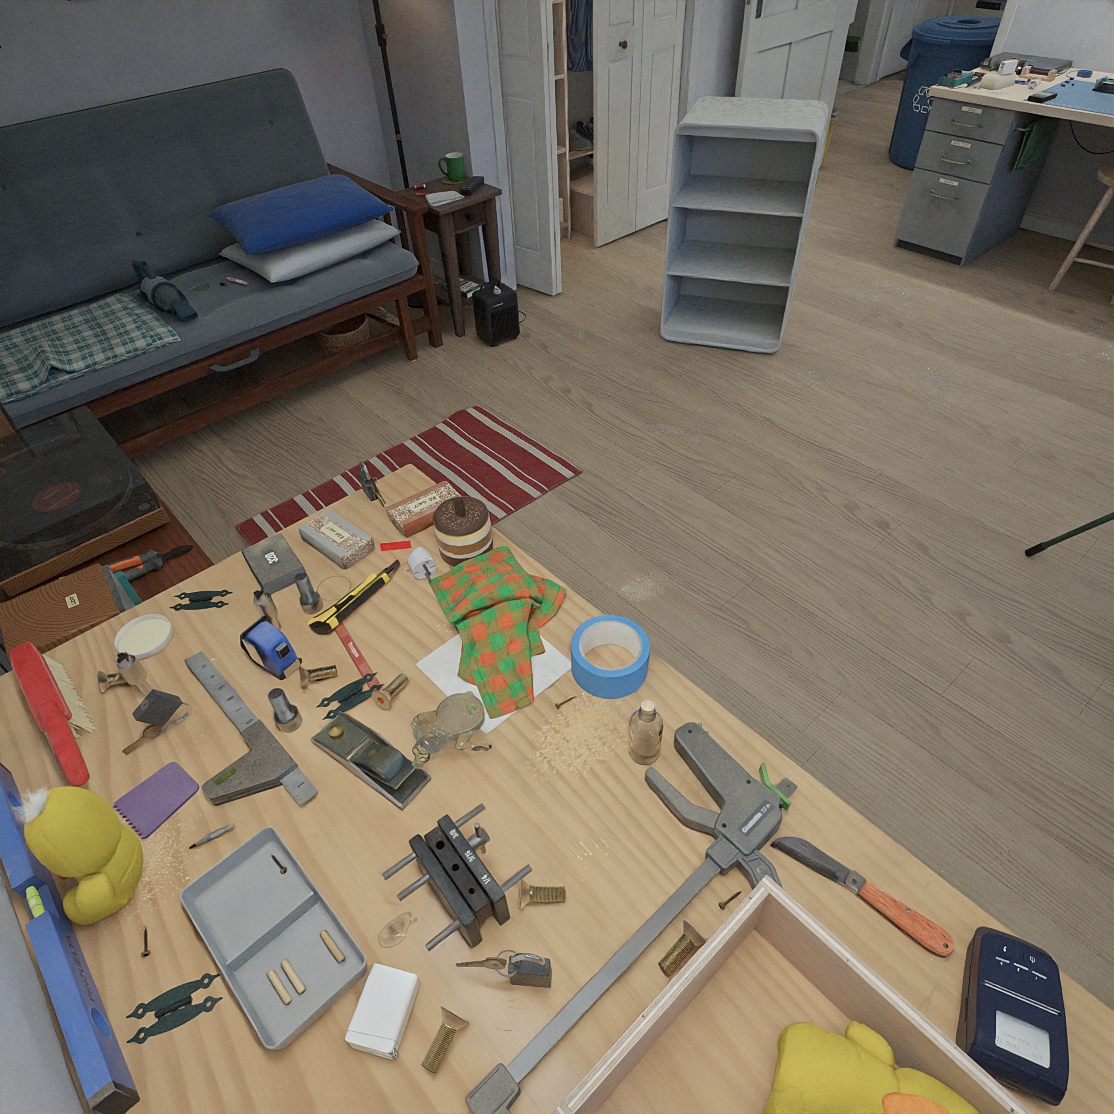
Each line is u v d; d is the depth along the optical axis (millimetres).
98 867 725
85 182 2689
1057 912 1554
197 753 924
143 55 2858
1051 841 1660
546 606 1065
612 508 2524
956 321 3333
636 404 2966
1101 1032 677
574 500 2562
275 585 1106
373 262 2944
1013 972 674
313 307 2809
